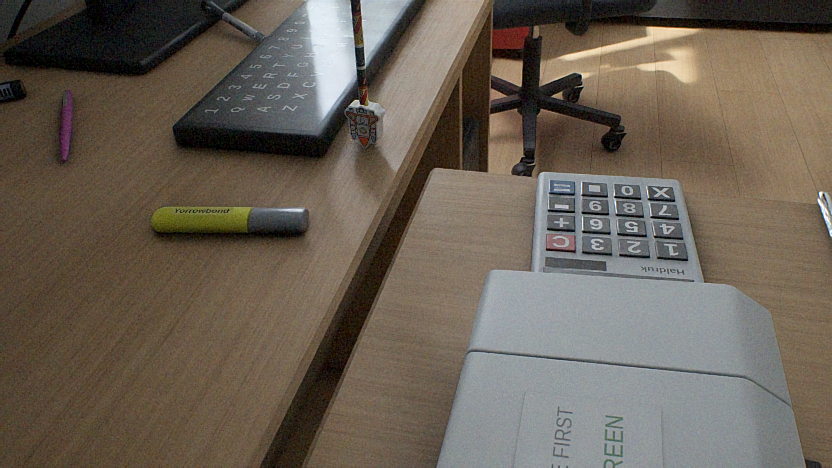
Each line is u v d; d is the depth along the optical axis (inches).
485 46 44.34
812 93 86.12
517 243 17.68
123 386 14.41
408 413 13.50
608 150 76.69
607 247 16.28
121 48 28.59
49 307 16.53
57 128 24.16
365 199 19.64
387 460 12.66
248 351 15.05
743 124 80.62
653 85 90.04
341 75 24.75
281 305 16.20
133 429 13.50
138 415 13.77
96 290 16.96
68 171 21.71
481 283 16.50
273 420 13.56
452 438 9.91
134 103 25.51
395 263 17.26
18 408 14.06
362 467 12.57
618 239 16.52
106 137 23.44
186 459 12.88
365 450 12.86
